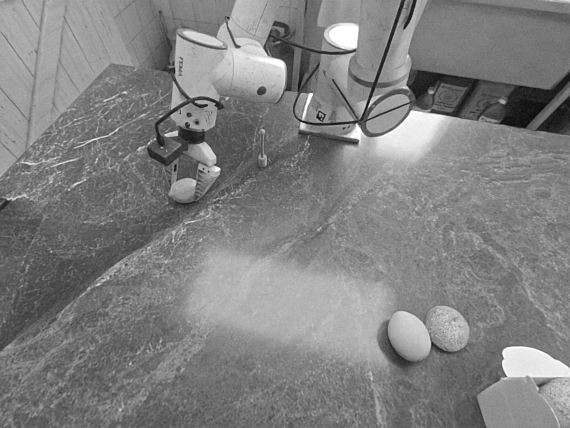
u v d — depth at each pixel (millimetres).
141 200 660
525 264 601
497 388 413
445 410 459
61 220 626
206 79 465
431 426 448
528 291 569
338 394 467
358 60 534
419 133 809
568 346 516
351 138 772
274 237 618
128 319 520
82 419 440
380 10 439
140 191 674
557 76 1204
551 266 600
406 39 480
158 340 503
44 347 492
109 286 551
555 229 650
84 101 842
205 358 490
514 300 559
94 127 785
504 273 589
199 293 549
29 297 536
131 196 665
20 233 606
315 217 649
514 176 732
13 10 1012
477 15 1093
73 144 749
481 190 704
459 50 1205
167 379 471
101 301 536
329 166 733
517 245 625
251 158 740
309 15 1232
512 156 770
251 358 492
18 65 1071
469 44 1179
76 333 505
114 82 895
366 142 783
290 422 445
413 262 596
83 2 1246
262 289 557
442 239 627
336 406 458
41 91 1156
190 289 553
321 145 772
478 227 647
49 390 459
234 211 651
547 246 625
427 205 675
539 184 720
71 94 1303
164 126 795
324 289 560
